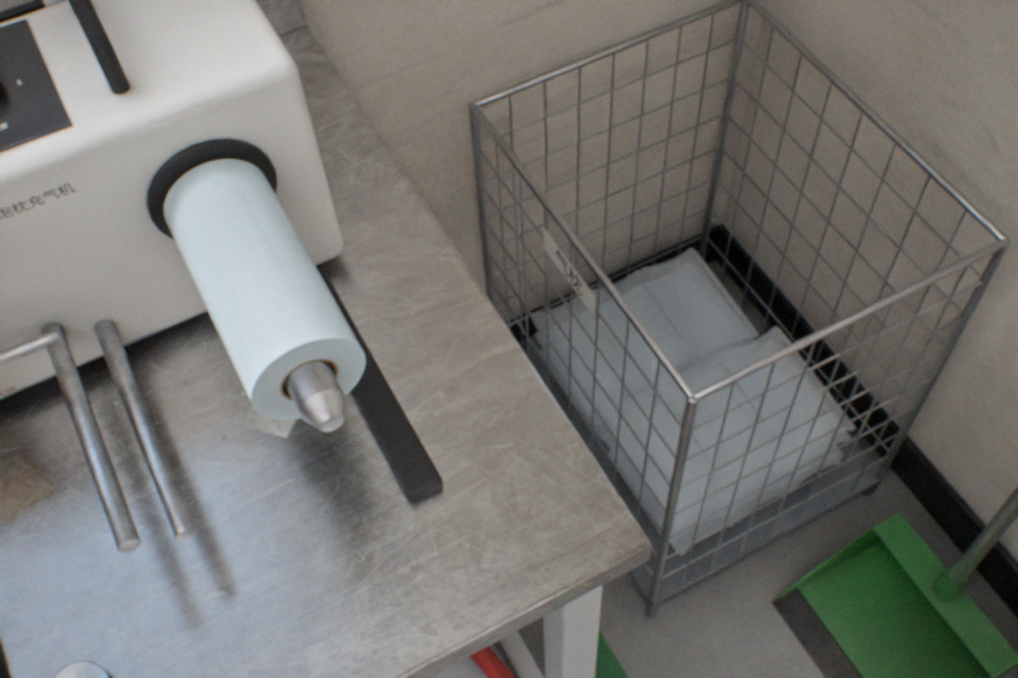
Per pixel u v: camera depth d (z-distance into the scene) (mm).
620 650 1565
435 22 1244
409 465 829
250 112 775
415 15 1222
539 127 1469
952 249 1257
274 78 765
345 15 1175
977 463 1512
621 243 1786
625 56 1446
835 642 1551
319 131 1056
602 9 1359
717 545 1586
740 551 1577
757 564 1630
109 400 890
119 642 774
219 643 770
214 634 774
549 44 1360
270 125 793
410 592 786
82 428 779
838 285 1642
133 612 786
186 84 755
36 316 822
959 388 1476
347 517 822
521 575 790
